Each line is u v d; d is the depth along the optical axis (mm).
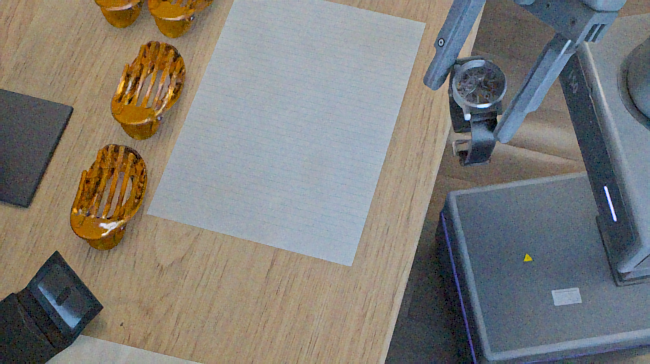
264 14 616
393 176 567
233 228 554
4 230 555
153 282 541
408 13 615
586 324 1258
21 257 548
